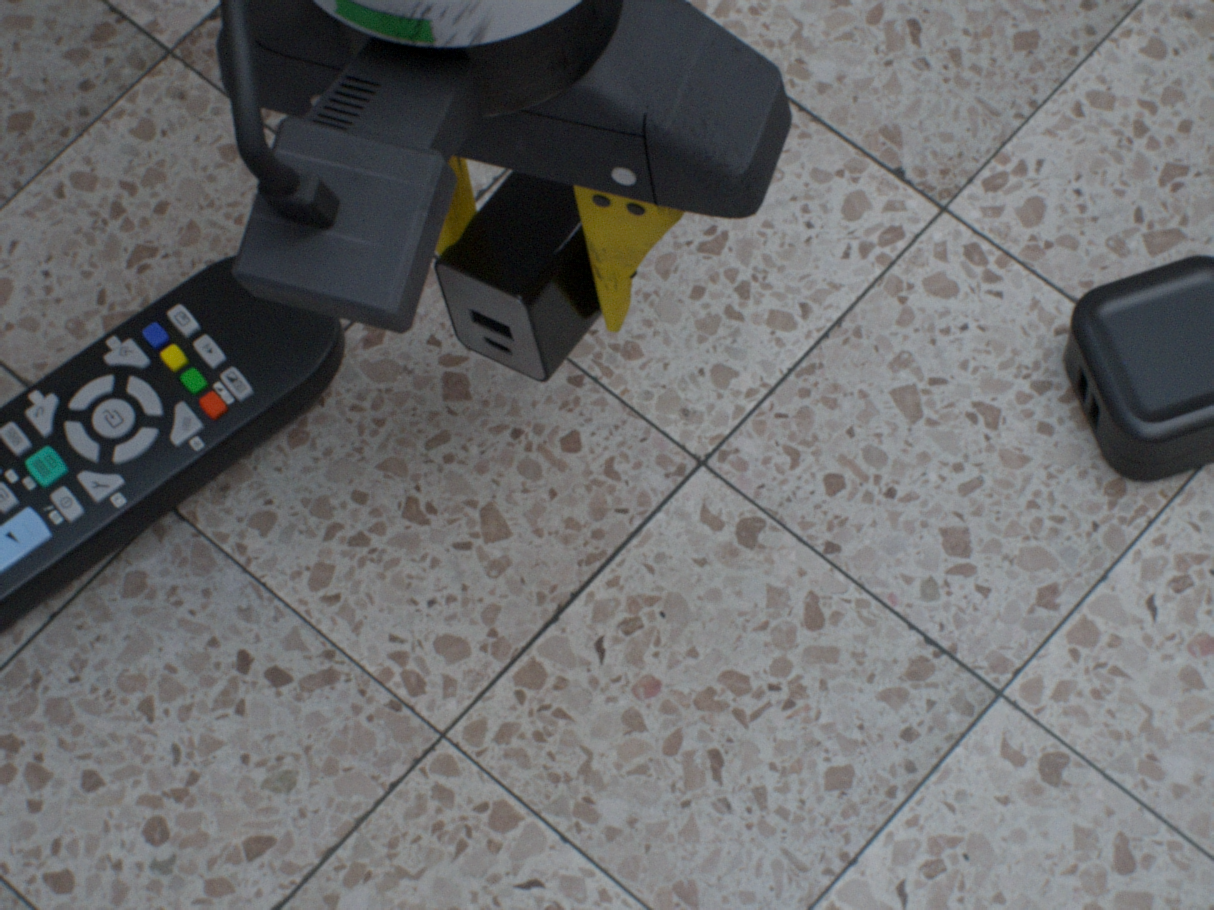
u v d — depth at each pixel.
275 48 0.711
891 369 0.884
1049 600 0.852
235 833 0.836
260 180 0.609
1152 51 0.924
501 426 0.883
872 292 0.895
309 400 0.877
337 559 0.869
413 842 0.832
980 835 0.824
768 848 0.826
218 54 0.726
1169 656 0.843
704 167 0.696
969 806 0.828
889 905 0.818
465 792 0.837
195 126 0.931
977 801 0.828
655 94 0.689
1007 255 0.898
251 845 0.834
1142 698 0.838
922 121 0.918
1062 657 0.844
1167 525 0.859
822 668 0.847
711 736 0.840
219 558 0.871
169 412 0.866
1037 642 0.847
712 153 0.694
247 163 0.601
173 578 0.869
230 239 0.914
